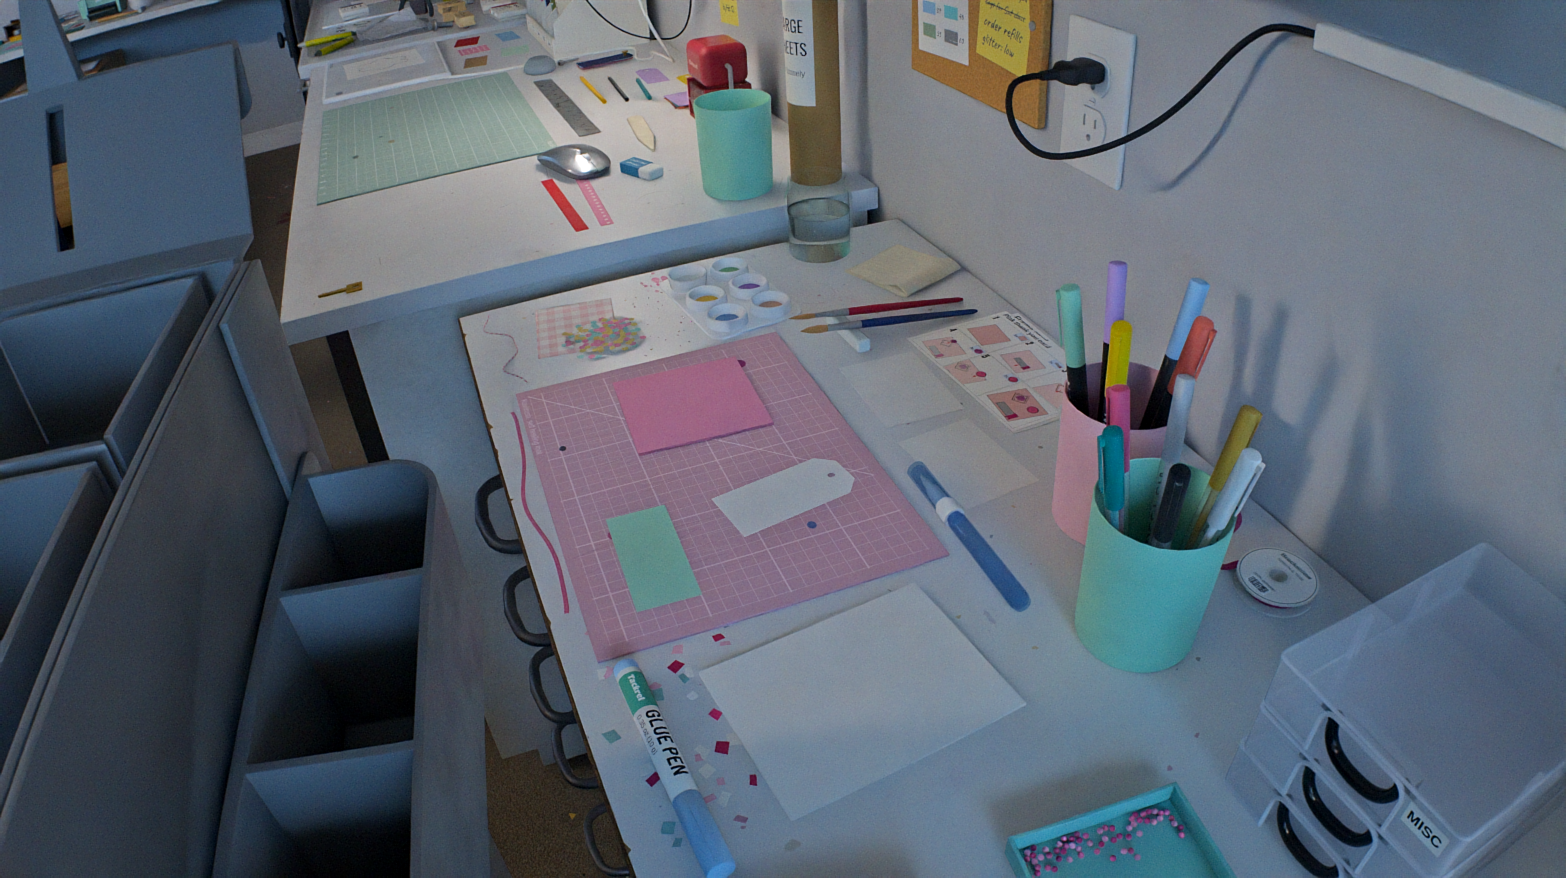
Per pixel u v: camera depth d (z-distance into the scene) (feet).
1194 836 1.407
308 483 1.074
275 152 12.446
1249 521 2.015
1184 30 1.880
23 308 1.018
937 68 2.780
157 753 0.649
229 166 1.118
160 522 0.737
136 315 1.031
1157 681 1.685
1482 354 1.439
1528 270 1.316
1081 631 1.758
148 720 0.648
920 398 2.447
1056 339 2.665
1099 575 1.642
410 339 3.055
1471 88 1.287
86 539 0.698
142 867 0.583
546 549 2.051
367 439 4.444
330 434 6.747
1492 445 1.459
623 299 2.949
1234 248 1.939
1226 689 1.656
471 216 3.400
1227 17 1.760
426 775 0.754
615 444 2.335
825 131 3.336
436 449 3.301
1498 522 1.478
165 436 0.773
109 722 0.591
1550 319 1.300
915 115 3.045
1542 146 1.233
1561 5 1.129
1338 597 1.814
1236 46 1.687
